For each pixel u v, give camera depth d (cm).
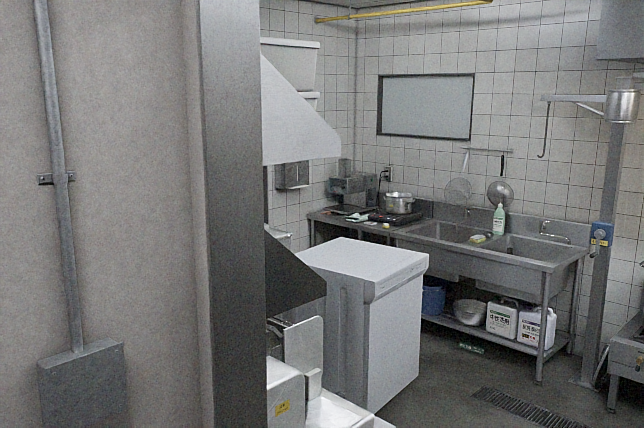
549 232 389.8
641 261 357.3
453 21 417.9
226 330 108.5
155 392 106.2
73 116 86.9
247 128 104.3
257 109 105.4
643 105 342.5
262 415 119.8
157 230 100.8
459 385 353.9
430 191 455.6
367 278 289.6
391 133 475.4
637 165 349.9
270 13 409.2
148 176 97.8
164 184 100.4
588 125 365.3
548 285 340.0
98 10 87.2
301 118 125.6
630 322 341.0
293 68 127.7
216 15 95.6
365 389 301.9
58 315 90.2
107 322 96.6
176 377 109.2
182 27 98.1
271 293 127.5
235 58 99.9
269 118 118.7
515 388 351.3
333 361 312.2
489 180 418.6
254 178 107.5
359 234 438.1
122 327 98.9
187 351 110.2
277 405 142.5
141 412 104.7
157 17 94.5
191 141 102.0
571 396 343.3
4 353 85.2
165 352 106.4
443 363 381.7
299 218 465.9
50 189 86.1
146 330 102.5
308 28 439.2
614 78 350.8
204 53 95.0
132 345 100.9
